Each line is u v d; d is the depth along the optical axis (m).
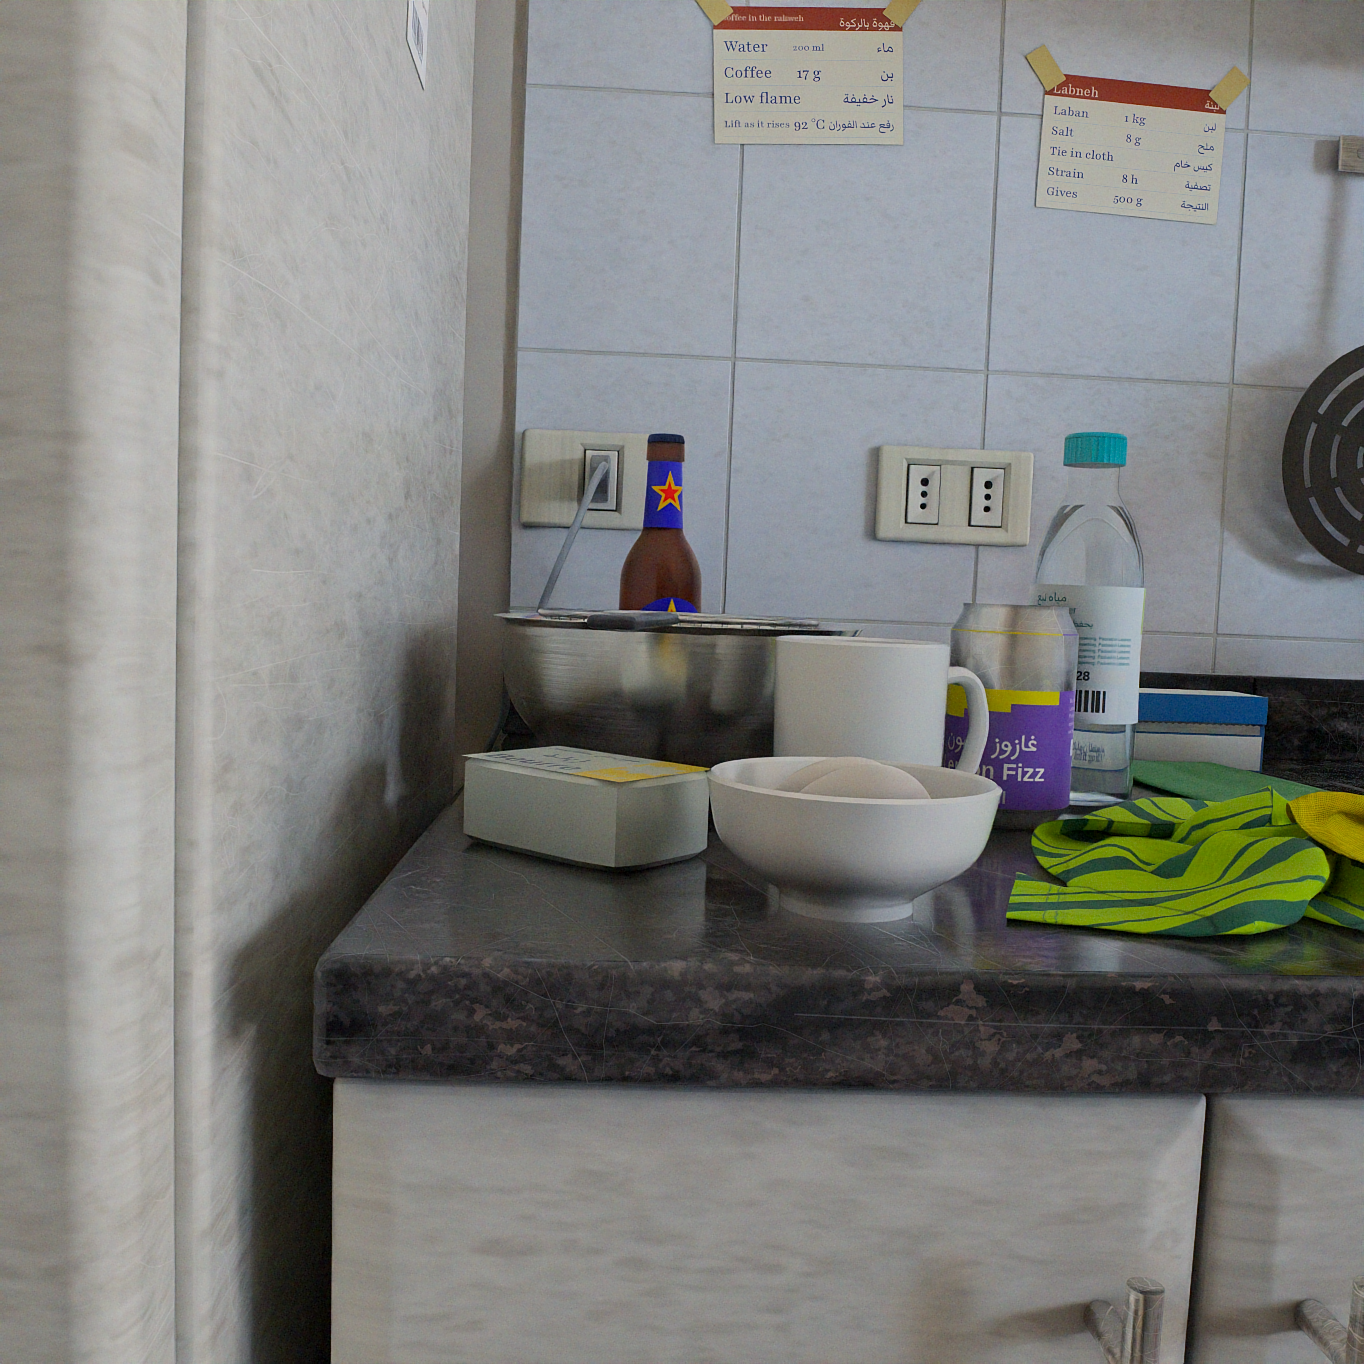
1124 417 1.005
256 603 0.419
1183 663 1.022
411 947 0.399
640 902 0.469
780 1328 0.421
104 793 0.311
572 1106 0.416
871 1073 0.395
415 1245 0.413
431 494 0.783
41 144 0.295
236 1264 0.418
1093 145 0.986
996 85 0.980
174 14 0.323
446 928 0.423
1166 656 1.021
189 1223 0.383
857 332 0.990
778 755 0.588
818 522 1.000
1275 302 1.003
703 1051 0.392
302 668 0.482
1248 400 1.009
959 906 0.481
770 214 0.980
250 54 0.387
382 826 0.659
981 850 0.452
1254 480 1.014
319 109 0.474
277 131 0.420
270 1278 0.462
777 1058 0.393
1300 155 0.995
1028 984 0.396
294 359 0.454
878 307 0.989
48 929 0.310
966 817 0.433
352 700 0.574
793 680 0.574
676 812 0.531
